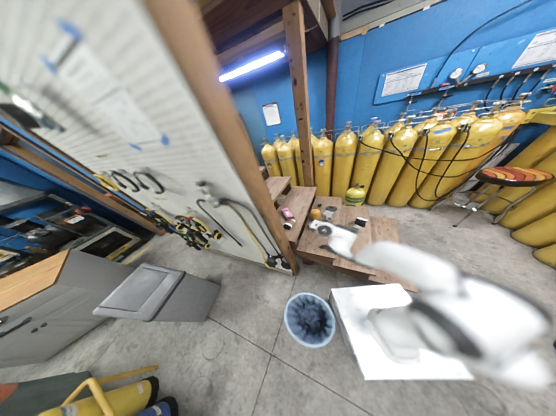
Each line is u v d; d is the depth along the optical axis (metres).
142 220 2.183
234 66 1.165
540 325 0.234
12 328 0.986
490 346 0.227
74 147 0.734
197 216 0.965
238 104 2.031
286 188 1.659
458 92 1.297
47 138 0.758
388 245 0.407
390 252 0.381
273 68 1.593
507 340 0.226
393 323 0.446
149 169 0.646
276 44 0.990
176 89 0.307
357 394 0.785
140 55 0.277
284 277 1.418
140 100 0.361
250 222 0.745
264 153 1.955
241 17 0.777
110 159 0.703
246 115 2.119
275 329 1.091
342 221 1.455
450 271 0.295
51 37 0.308
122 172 0.772
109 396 0.765
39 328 1.103
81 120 0.519
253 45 0.852
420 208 1.822
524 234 1.231
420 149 1.344
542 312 0.239
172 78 0.291
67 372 1.119
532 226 1.188
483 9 0.980
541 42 0.994
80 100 0.436
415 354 0.557
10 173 1.693
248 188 0.518
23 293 1.030
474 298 0.268
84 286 1.209
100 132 0.540
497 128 1.070
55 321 1.151
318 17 0.902
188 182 0.623
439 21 1.064
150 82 0.314
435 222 1.610
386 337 0.445
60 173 1.498
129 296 0.838
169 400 0.871
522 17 0.959
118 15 0.238
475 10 0.991
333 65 1.350
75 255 1.418
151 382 0.947
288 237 1.020
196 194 0.693
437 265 0.303
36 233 1.526
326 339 0.723
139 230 2.758
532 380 0.228
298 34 0.758
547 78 1.101
